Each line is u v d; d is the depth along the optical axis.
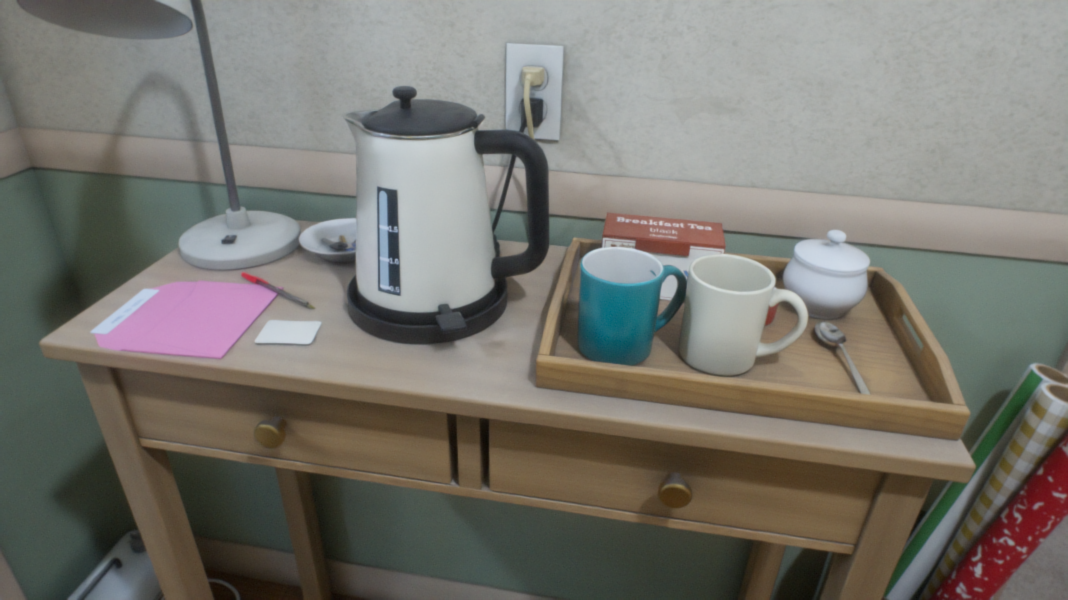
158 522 0.823
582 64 0.816
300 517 1.217
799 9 0.747
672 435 0.603
